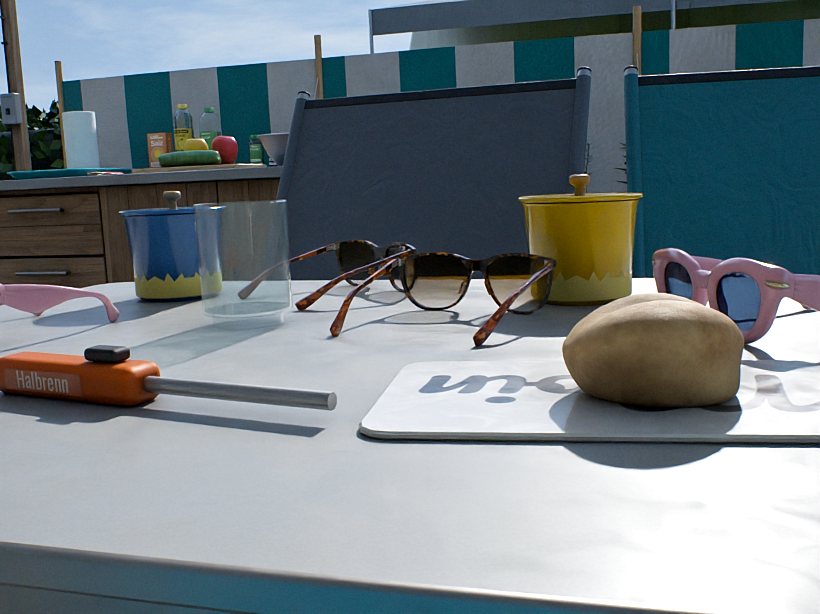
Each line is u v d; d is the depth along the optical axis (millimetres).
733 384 393
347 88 2975
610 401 404
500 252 1359
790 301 696
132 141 3233
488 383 449
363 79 2953
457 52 2844
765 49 2597
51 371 461
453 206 1417
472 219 1397
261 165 2559
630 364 380
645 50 2689
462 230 1396
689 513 279
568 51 2749
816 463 320
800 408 379
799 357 495
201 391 428
